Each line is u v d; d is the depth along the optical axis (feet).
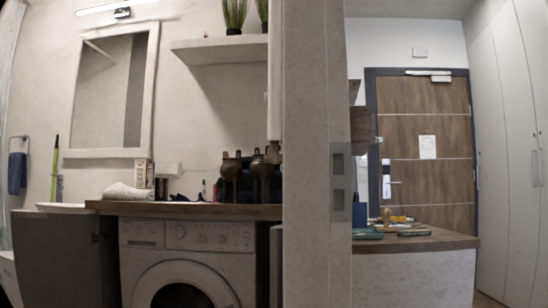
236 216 4.710
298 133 2.586
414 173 11.081
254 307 4.674
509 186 8.596
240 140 6.406
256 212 4.431
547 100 6.526
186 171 6.437
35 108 6.993
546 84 6.503
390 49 11.689
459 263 2.751
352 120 3.251
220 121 6.487
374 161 11.261
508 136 8.668
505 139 8.857
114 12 6.941
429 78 11.402
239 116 6.463
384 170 11.089
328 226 2.484
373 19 11.880
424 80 11.411
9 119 7.067
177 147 6.510
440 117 11.209
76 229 4.530
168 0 6.936
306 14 2.696
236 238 4.807
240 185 5.039
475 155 10.960
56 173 6.727
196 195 6.363
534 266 6.788
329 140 2.598
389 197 10.994
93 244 4.738
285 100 2.626
